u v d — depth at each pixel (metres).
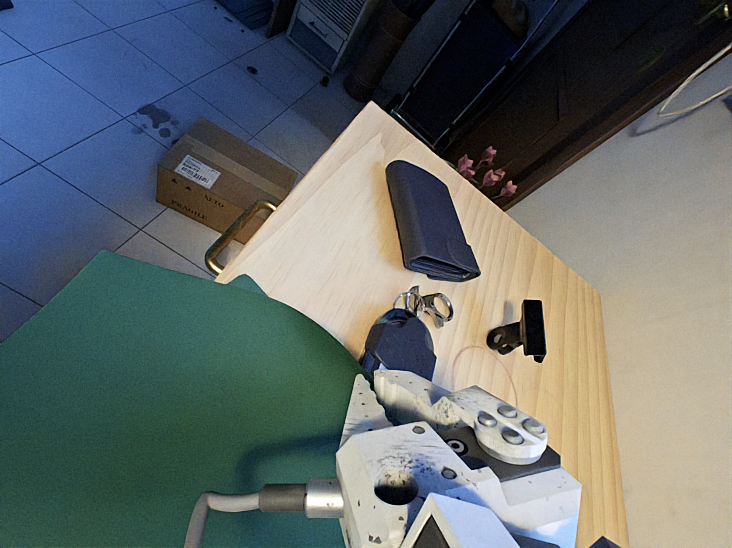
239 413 0.168
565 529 0.093
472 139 1.486
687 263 0.375
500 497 0.093
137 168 1.074
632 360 0.362
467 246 0.299
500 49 1.488
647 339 0.362
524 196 0.779
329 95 1.755
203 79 1.373
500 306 0.325
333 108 1.724
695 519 0.254
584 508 0.266
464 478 0.096
